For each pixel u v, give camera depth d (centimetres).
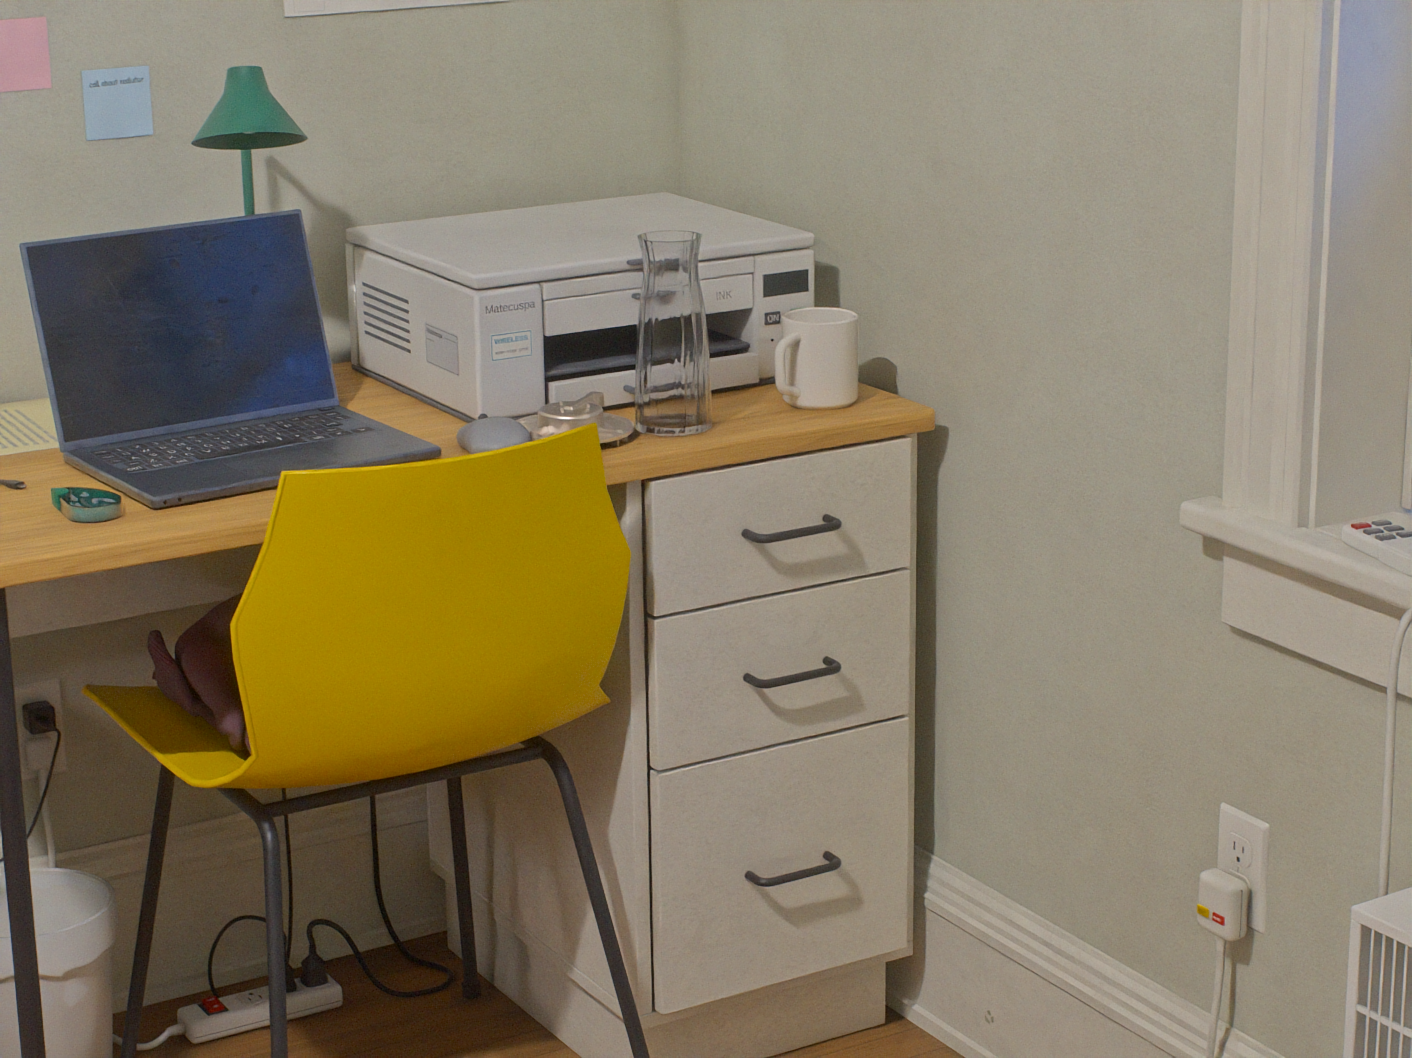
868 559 304.9
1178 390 273.9
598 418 291.4
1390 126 253.4
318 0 319.5
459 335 298.7
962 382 304.8
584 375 316.0
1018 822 308.8
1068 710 297.6
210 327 295.9
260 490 276.2
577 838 294.6
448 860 343.6
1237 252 260.4
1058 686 298.5
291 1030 329.7
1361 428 260.5
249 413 297.5
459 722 278.5
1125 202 276.4
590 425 275.7
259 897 341.4
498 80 333.8
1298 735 266.7
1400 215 256.6
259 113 290.3
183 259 294.9
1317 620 259.5
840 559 302.9
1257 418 262.1
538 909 323.5
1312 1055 272.3
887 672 309.9
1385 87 251.9
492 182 336.6
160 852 305.1
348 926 348.8
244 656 265.2
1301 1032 273.2
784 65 325.4
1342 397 258.3
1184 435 274.2
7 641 259.6
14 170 306.5
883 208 312.6
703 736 299.2
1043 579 297.8
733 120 336.9
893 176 309.9
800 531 295.1
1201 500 269.4
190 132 315.8
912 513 308.8
